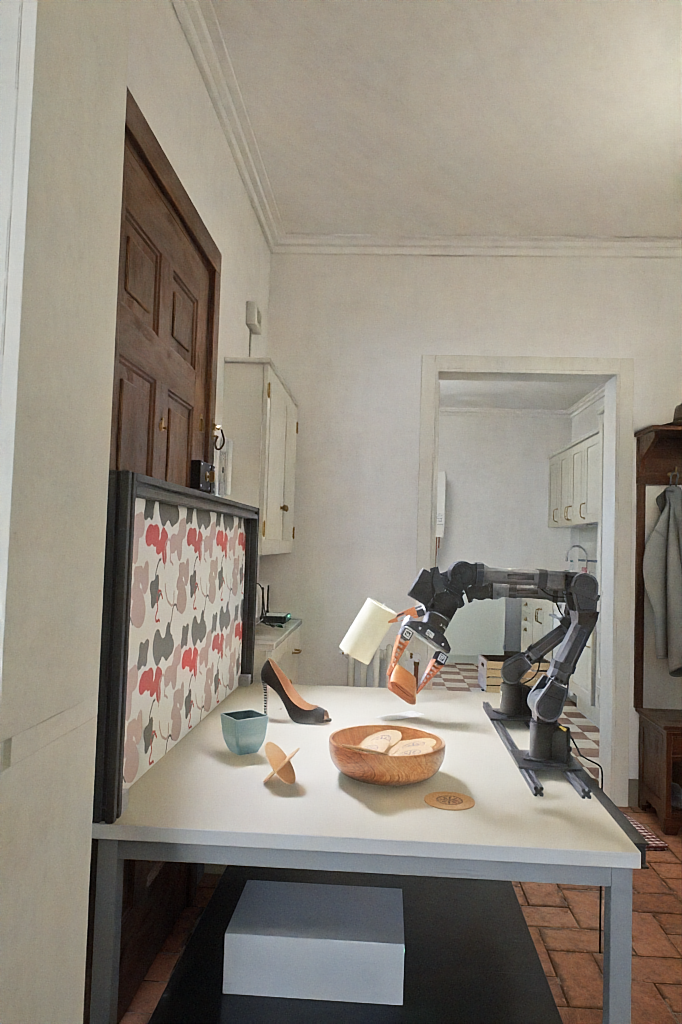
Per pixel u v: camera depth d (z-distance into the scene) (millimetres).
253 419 2704
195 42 2136
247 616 2558
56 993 823
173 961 2078
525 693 2091
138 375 1831
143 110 1778
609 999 1216
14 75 716
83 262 839
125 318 1698
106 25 885
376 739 1659
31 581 737
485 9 2064
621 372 3551
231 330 2829
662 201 3156
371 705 2267
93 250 866
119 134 936
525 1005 1561
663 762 3167
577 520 6389
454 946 1783
